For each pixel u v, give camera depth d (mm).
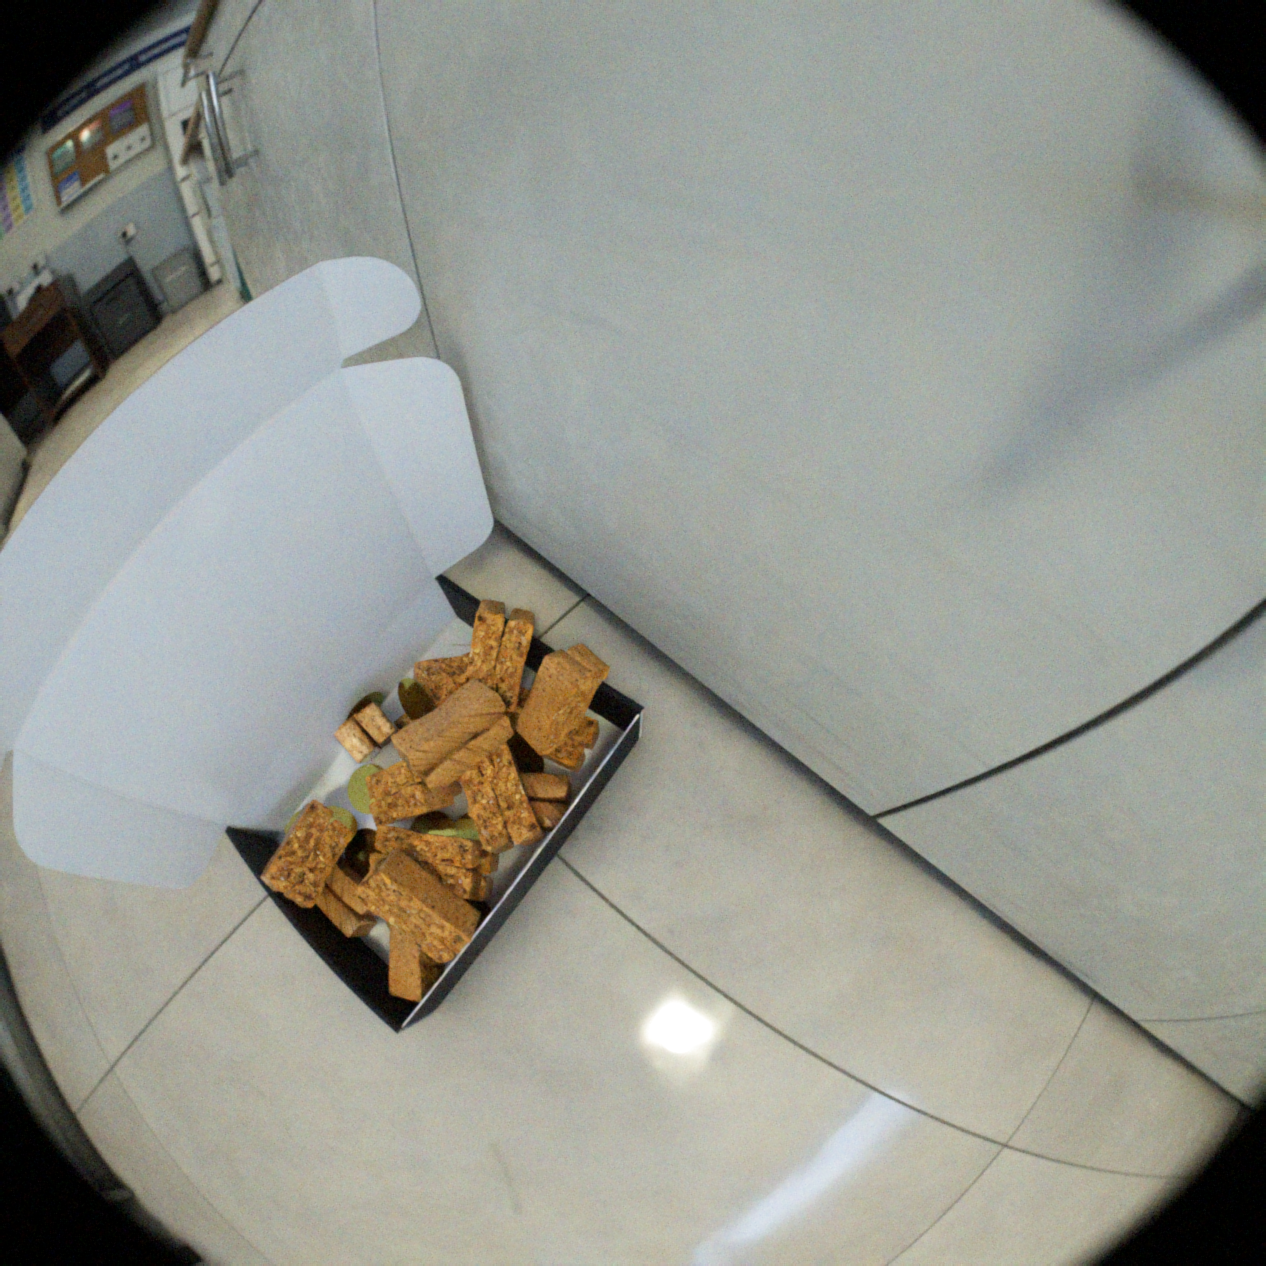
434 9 70
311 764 382
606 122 104
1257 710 61
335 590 323
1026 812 185
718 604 276
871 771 274
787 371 144
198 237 1287
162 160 767
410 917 273
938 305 93
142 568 165
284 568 267
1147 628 94
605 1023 309
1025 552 120
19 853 239
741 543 225
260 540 238
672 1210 199
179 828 239
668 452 216
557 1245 166
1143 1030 205
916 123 57
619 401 214
